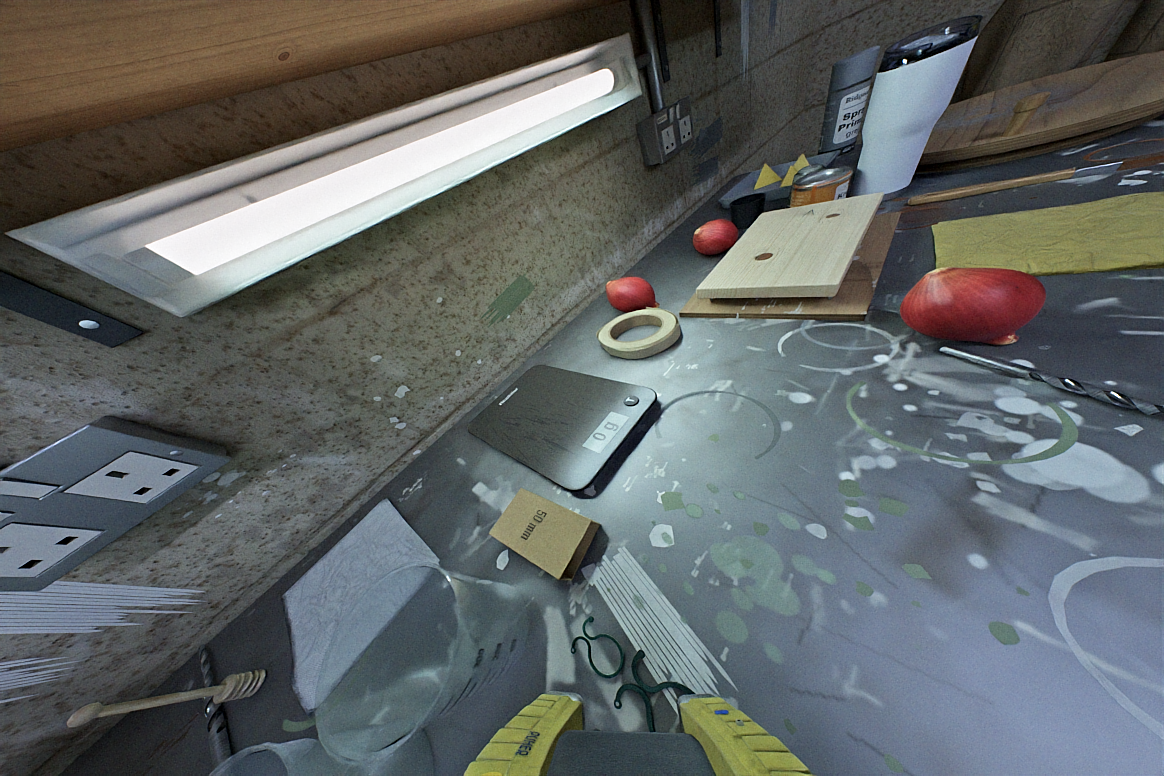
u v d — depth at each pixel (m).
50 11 0.123
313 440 0.333
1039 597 0.149
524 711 0.124
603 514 0.263
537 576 0.245
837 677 0.154
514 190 0.407
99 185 0.200
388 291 0.339
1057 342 0.231
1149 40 0.687
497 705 0.195
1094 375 0.207
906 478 0.203
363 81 0.273
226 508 0.299
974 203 0.386
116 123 0.196
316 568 0.337
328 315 0.308
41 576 0.211
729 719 0.114
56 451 0.199
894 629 0.158
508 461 0.354
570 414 0.351
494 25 0.316
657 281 0.553
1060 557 0.156
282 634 0.294
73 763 0.275
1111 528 0.156
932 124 0.390
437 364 0.407
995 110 0.470
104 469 0.215
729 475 0.248
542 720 0.117
